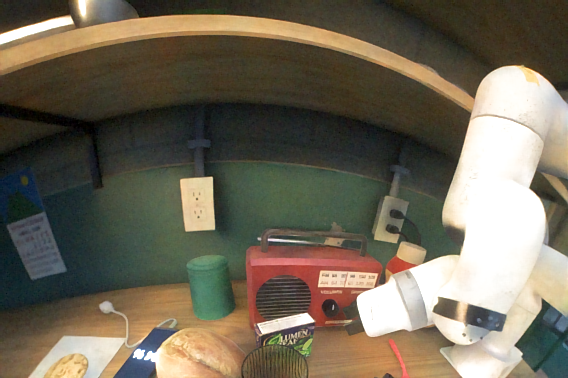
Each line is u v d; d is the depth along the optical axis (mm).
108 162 233
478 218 133
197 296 350
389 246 565
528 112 73
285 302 352
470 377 369
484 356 334
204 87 167
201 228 385
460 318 174
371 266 352
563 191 234
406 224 522
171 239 410
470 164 133
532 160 100
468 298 165
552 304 227
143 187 305
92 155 200
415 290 222
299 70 145
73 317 326
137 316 365
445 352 424
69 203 243
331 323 417
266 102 252
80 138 168
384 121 289
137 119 200
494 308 164
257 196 403
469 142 125
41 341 255
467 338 193
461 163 143
